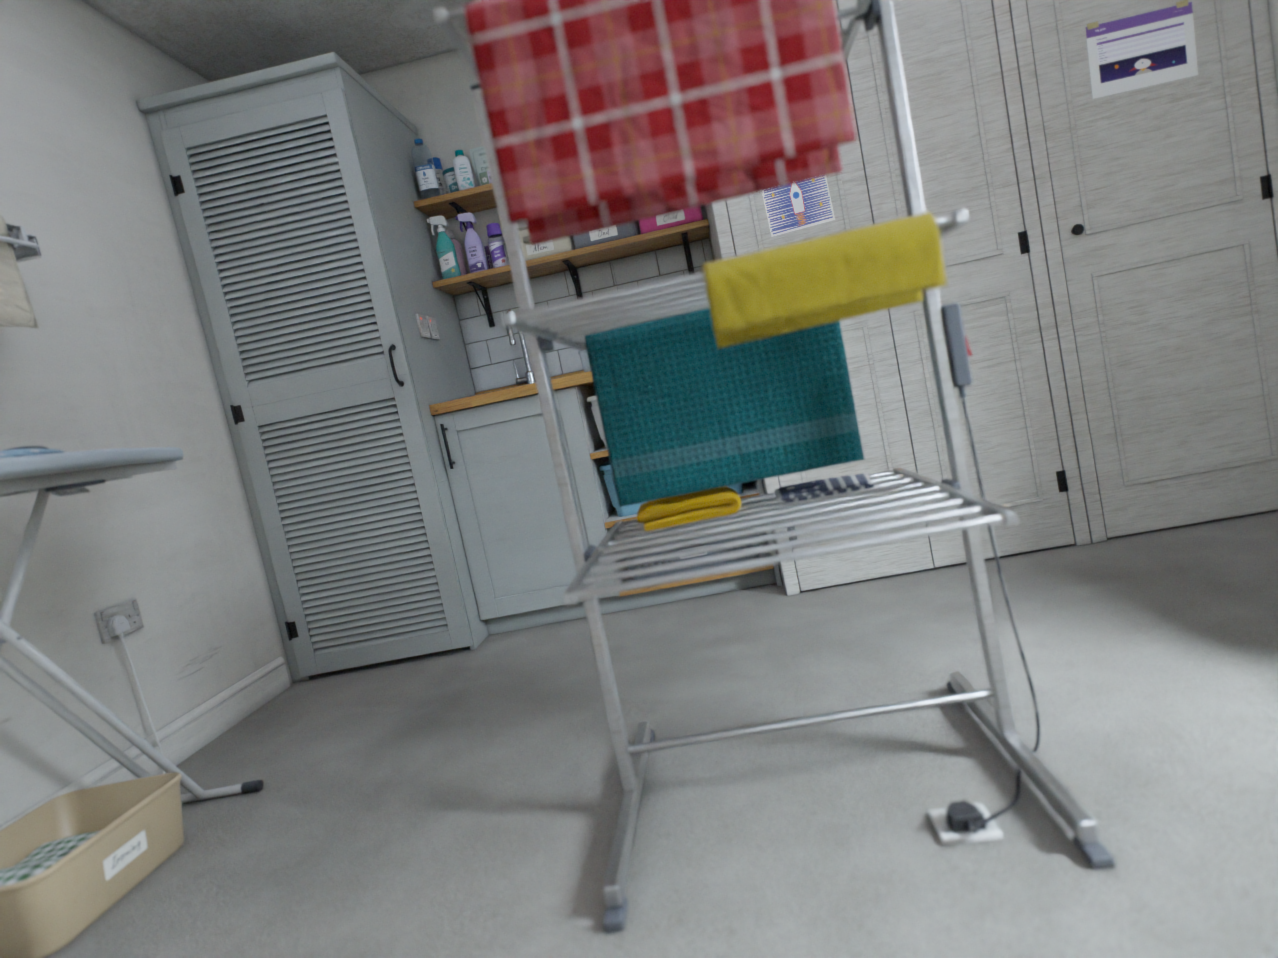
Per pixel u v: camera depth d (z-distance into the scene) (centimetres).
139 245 263.8
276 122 274.7
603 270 342.5
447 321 333.9
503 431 294.0
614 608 302.6
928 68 254.8
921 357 263.8
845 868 120.9
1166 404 259.0
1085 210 254.8
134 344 252.0
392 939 127.2
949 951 100.9
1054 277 257.5
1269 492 259.2
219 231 281.9
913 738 156.6
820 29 101.3
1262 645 167.8
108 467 188.5
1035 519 266.1
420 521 286.1
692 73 103.1
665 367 153.6
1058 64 251.6
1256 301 253.8
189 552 257.4
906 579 266.2
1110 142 252.6
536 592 298.4
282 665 292.5
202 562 262.5
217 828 183.4
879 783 142.7
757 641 233.7
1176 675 161.7
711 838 136.1
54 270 227.3
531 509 296.1
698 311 152.8
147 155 277.6
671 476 155.7
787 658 214.5
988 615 138.8
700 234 327.3
